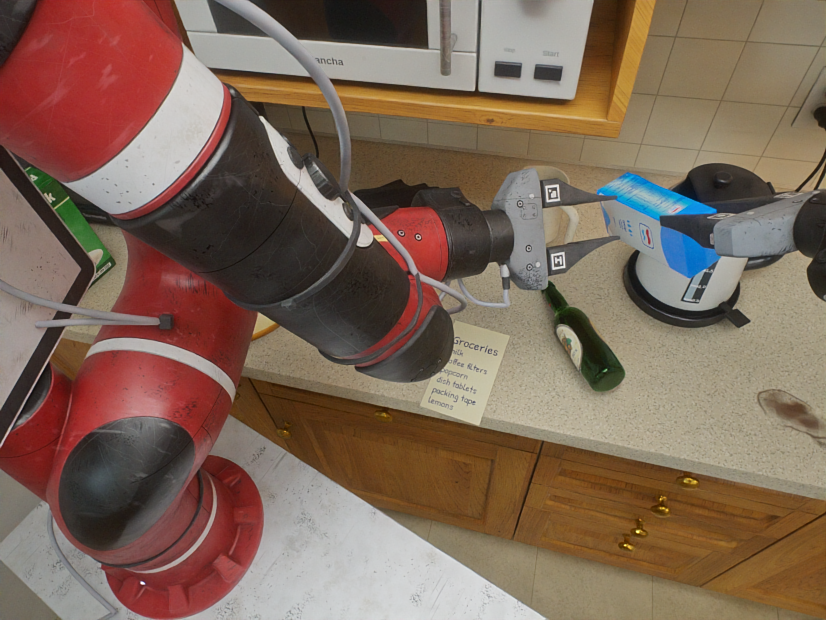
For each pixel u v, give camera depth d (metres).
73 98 0.221
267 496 0.783
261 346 0.958
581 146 1.151
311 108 1.252
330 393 0.932
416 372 0.464
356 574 0.715
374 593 0.700
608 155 1.151
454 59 0.640
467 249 0.580
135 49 0.231
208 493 0.677
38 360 0.449
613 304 0.962
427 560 0.719
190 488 0.623
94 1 0.217
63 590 0.727
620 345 0.913
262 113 1.177
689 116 1.042
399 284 0.394
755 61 0.938
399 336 0.412
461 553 1.591
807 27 0.880
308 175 0.320
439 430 1.035
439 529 1.634
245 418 1.277
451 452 1.117
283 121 1.302
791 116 0.994
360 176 1.204
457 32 0.614
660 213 0.663
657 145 1.105
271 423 1.235
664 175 1.144
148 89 0.237
